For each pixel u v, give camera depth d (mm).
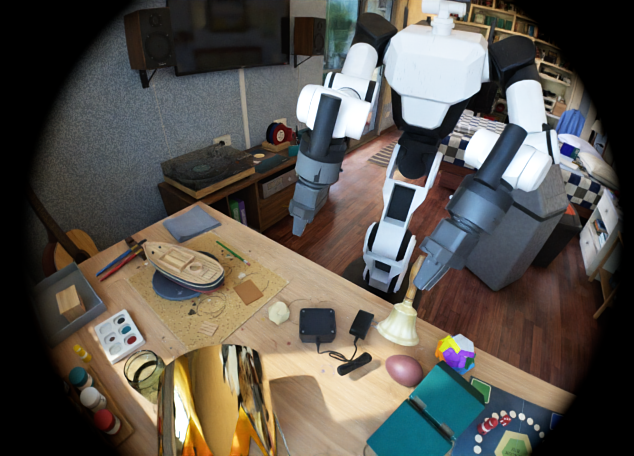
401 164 958
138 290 661
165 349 545
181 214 947
